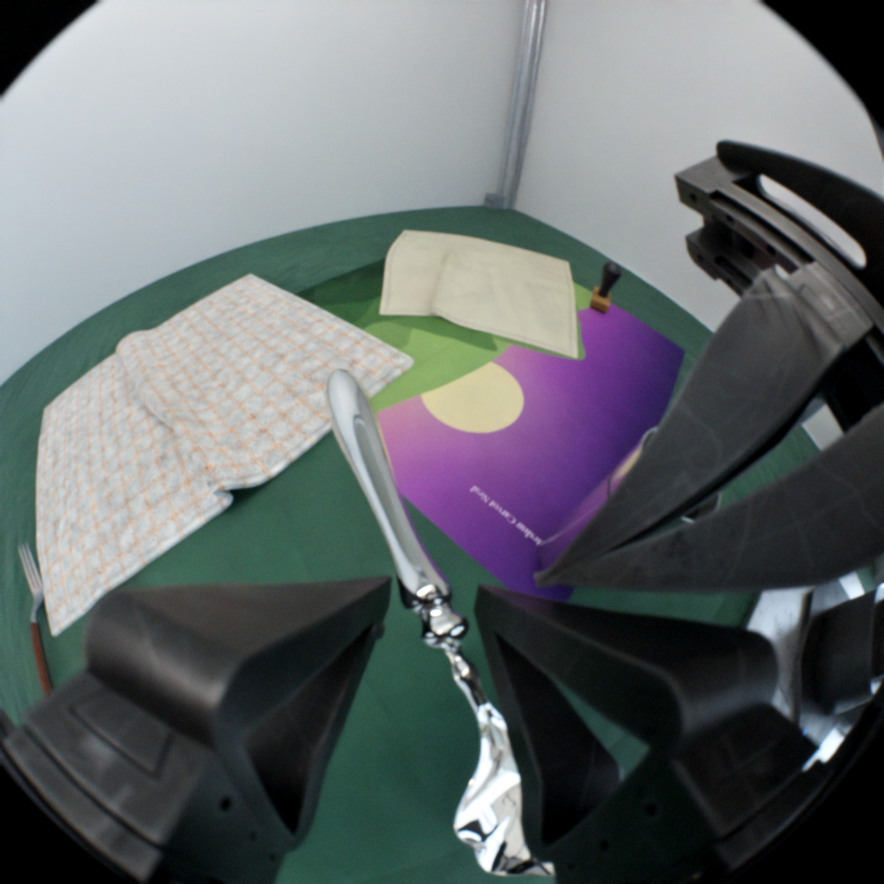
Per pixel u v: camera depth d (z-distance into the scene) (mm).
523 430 266
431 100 440
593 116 402
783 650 122
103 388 263
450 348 325
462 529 212
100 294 370
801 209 180
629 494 50
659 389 317
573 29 260
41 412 237
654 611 175
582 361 331
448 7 248
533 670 58
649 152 365
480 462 245
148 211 338
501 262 471
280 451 234
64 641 107
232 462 213
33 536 147
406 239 510
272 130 363
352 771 112
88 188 222
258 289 384
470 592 187
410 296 382
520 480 237
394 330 338
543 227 645
